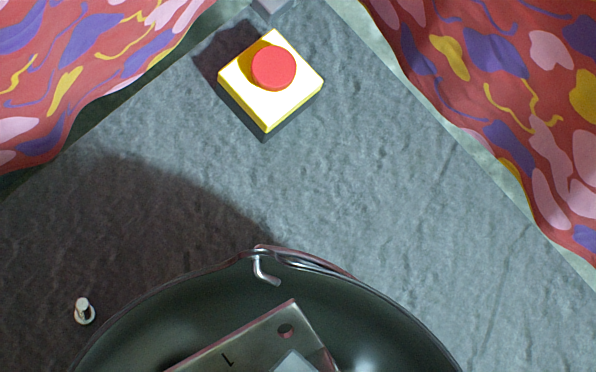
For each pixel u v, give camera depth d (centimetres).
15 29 85.5
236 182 115.8
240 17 120.4
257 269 88.9
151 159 115.5
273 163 116.8
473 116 116.0
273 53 111.3
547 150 109.4
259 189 115.9
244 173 116.2
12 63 90.3
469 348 114.1
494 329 114.9
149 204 114.3
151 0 102.6
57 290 111.1
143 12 103.3
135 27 104.8
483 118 115.1
